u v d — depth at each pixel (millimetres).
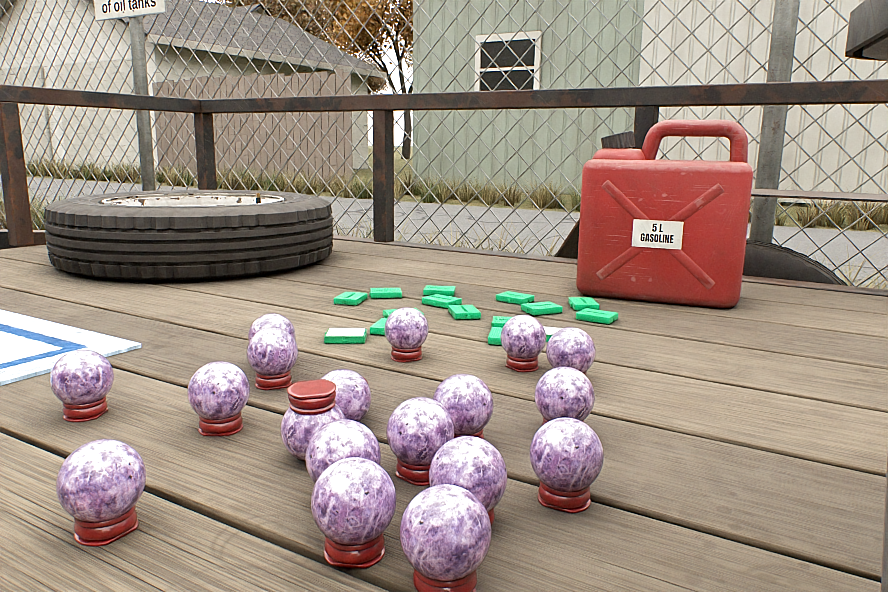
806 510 445
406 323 722
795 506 450
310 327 869
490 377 692
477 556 340
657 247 1005
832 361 769
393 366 722
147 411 593
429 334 845
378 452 435
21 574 369
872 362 758
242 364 721
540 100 1351
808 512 443
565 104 1326
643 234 1009
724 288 982
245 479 476
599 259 1042
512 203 8038
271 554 390
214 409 532
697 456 521
